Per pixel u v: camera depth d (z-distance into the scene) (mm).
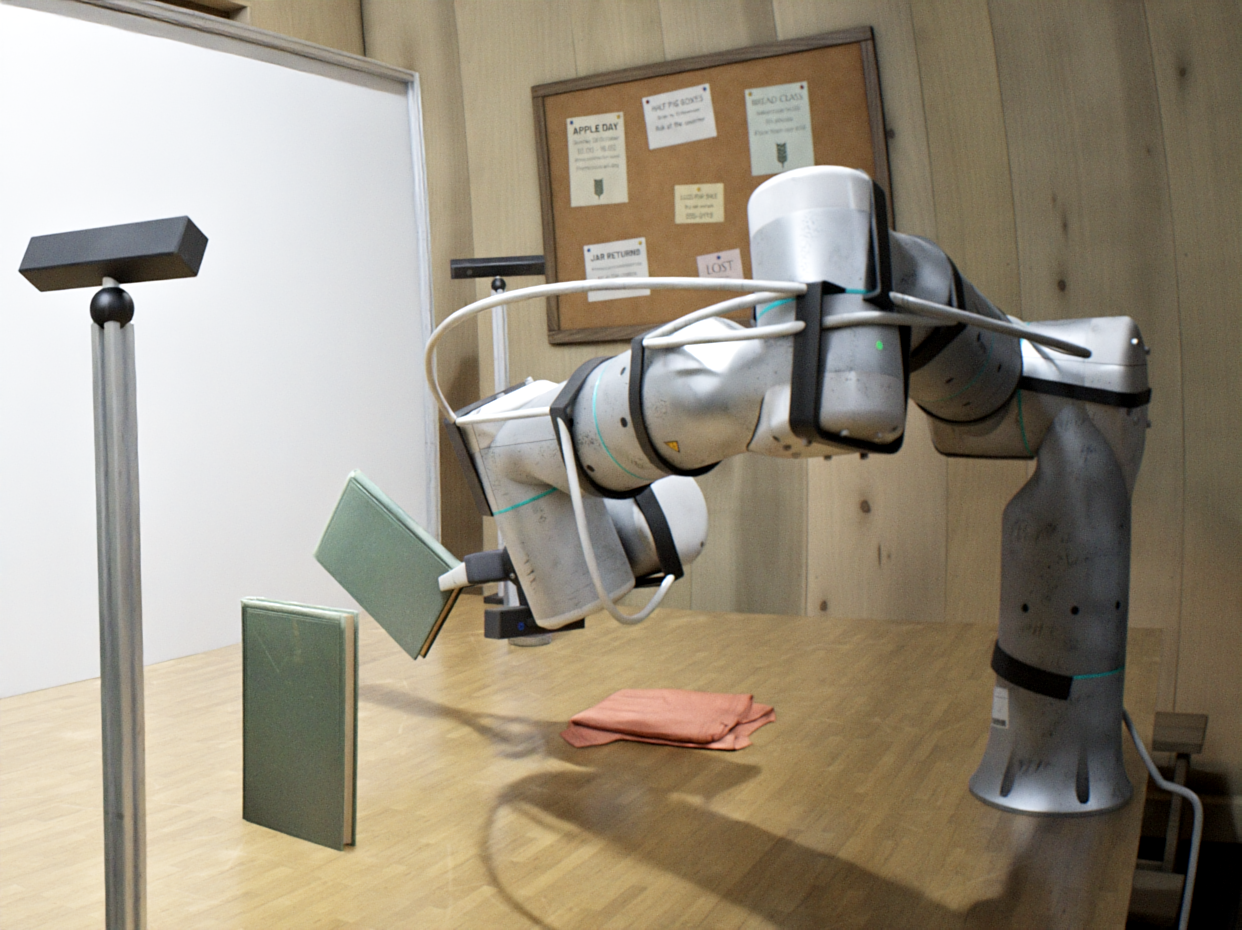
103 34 1817
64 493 1717
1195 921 1600
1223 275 1689
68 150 1759
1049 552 840
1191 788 1668
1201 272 1723
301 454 2044
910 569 2177
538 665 1618
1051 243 1962
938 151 2146
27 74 1720
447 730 1350
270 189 2033
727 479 2515
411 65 3184
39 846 1064
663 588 1017
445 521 3093
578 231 2804
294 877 957
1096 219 1889
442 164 3115
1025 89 1994
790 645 1548
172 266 728
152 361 1838
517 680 1547
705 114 2548
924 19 2156
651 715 1262
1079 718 807
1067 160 1932
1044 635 837
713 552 2532
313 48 2111
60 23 1765
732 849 888
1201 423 1719
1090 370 818
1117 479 811
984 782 878
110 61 1822
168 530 1839
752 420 765
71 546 1719
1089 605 812
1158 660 1146
